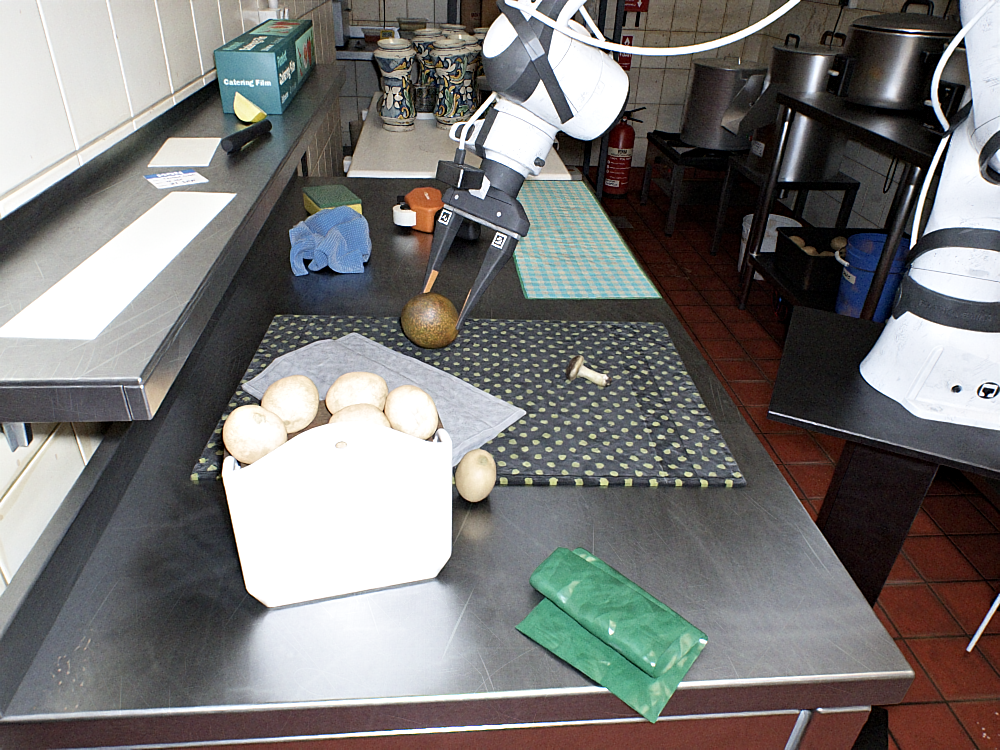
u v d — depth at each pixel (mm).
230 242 592
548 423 820
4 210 570
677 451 783
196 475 718
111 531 652
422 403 549
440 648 558
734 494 731
